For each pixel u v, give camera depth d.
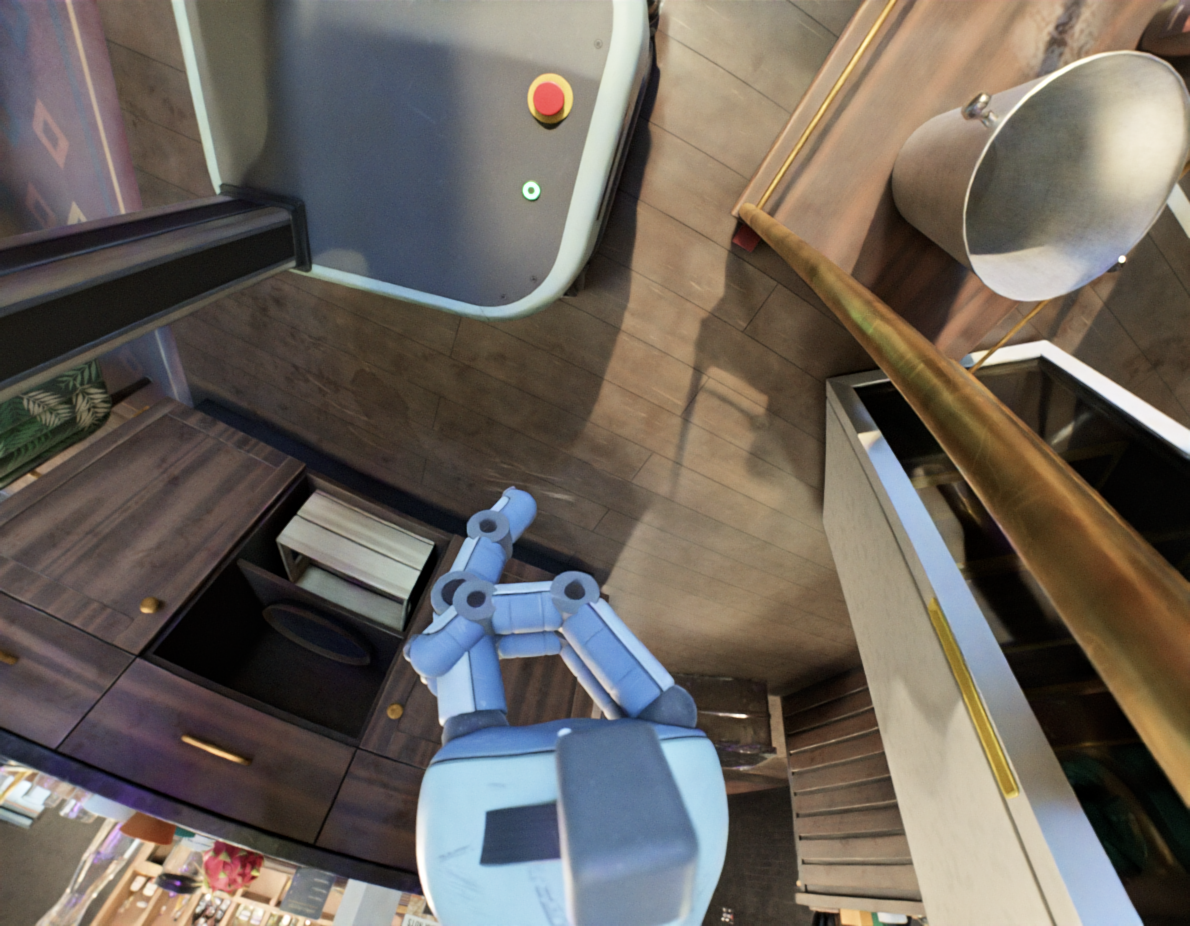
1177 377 0.645
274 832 0.558
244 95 0.368
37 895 2.281
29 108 0.571
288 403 1.041
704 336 0.786
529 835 0.076
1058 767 0.250
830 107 0.381
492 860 0.075
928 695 0.430
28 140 0.612
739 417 0.893
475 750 0.096
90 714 0.513
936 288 0.486
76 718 0.500
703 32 0.472
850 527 0.761
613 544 1.230
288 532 0.972
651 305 0.760
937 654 0.404
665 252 0.692
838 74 0.360
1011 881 0.257
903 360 0.138
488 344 0.855
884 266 0.482
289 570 1.060
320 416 1.056
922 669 0.447
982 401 0.105
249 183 0.434
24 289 0.213
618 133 0.391
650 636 1.600
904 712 0.513
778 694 1.927
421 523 1.138
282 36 0.330
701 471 1.006
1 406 0.578
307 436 1.118
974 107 0.236
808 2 0.430
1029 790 0.248
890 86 0.357
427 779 0.094
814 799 1.467
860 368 0.774
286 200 0.440
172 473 0.846
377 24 0.323
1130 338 0.620
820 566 1.194
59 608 0.574
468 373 0.908
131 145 0.619
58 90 0.550
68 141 0.612
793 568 1.213
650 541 1.200
